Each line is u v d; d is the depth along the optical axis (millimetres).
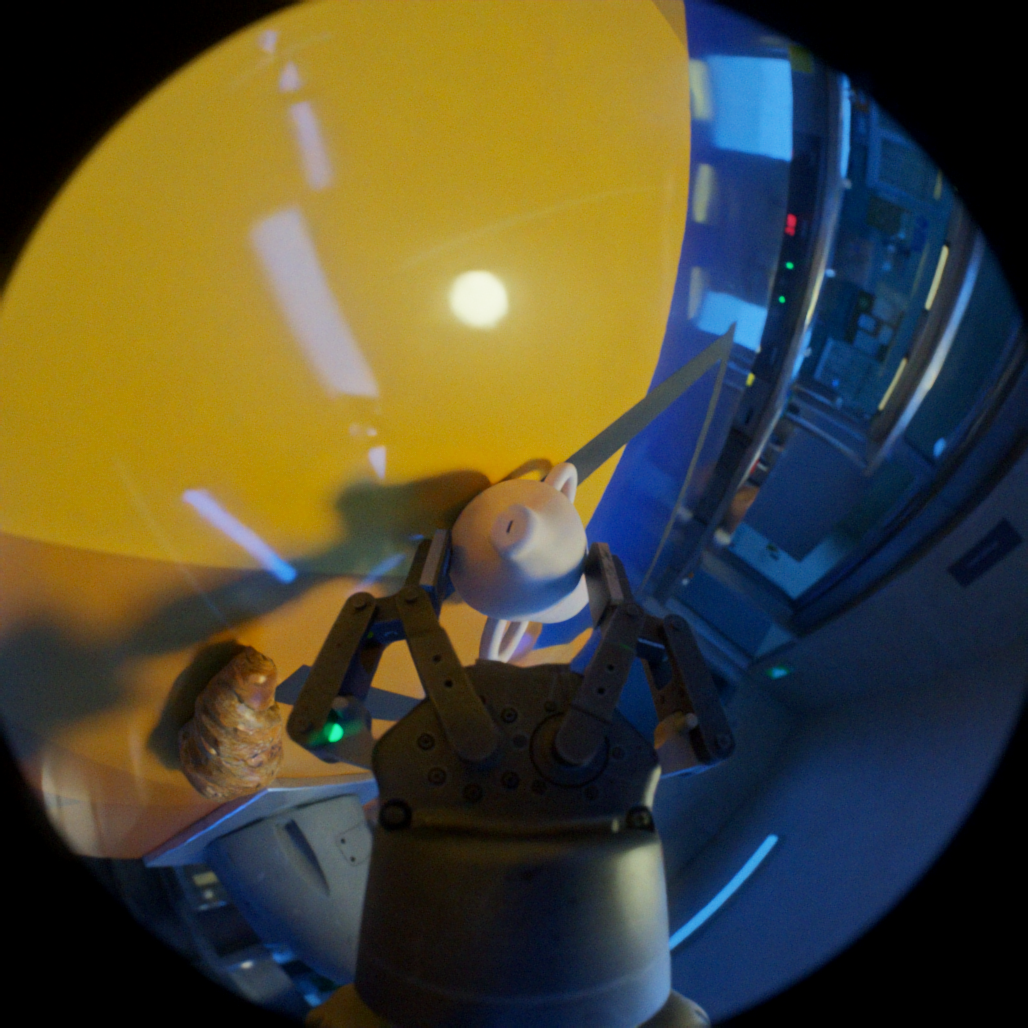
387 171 62
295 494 107
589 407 208
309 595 136
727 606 3120
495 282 112
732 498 1288
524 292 124
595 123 80
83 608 53
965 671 545
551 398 177
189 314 52
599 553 145
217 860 141
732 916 773
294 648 145
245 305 62
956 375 1129
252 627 119
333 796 275
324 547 129
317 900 152
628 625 112
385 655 208
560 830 56
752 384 894
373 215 70
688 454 474
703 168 131
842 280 1804
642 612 117
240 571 104
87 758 52
